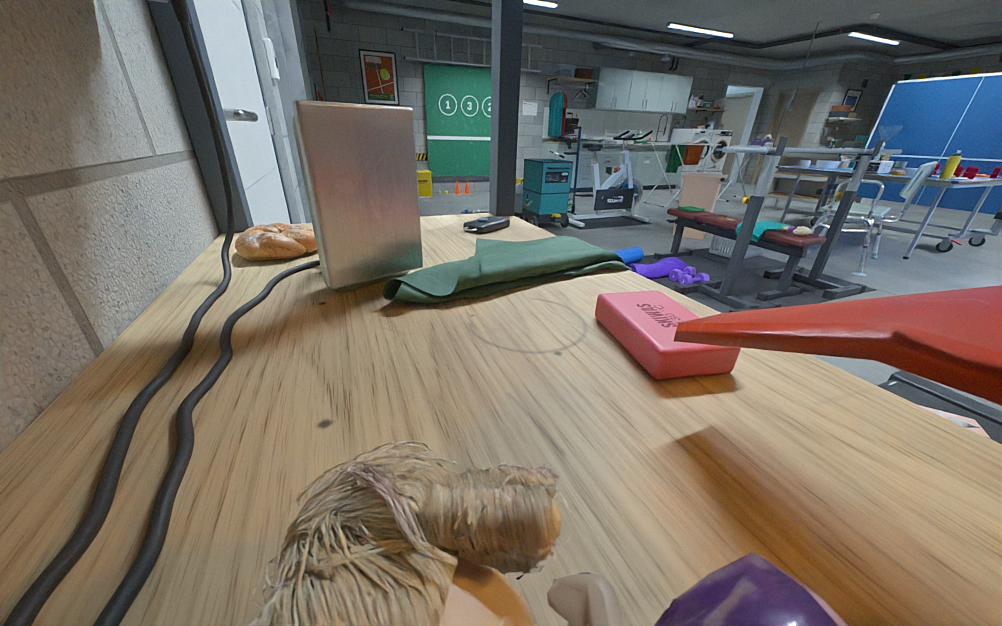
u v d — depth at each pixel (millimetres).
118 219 281
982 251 3987
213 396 200
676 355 214
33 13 229
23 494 145
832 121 7910
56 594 114
